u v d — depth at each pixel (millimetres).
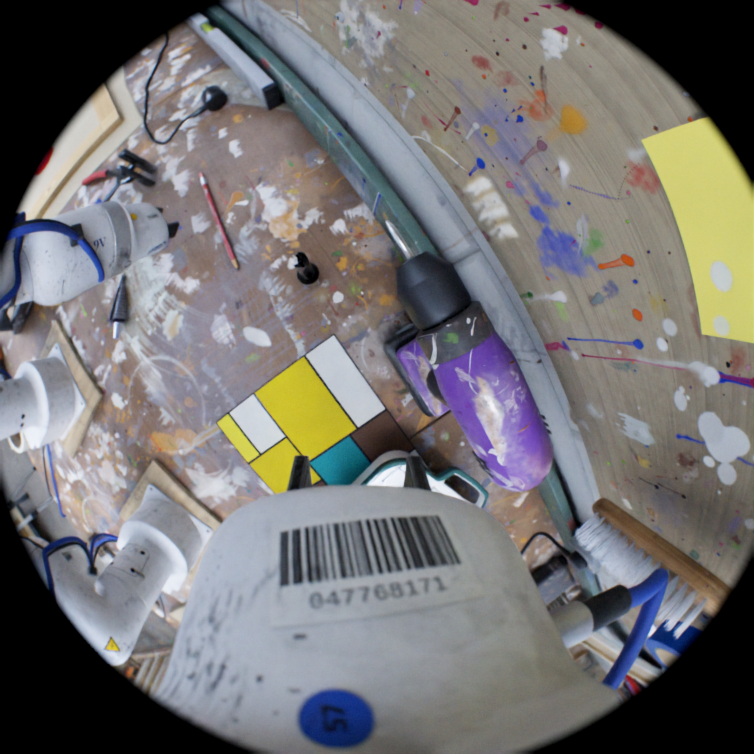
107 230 158
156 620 1271
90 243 144
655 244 77
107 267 174
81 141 239
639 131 52
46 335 292
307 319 377
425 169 250
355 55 130
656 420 124
